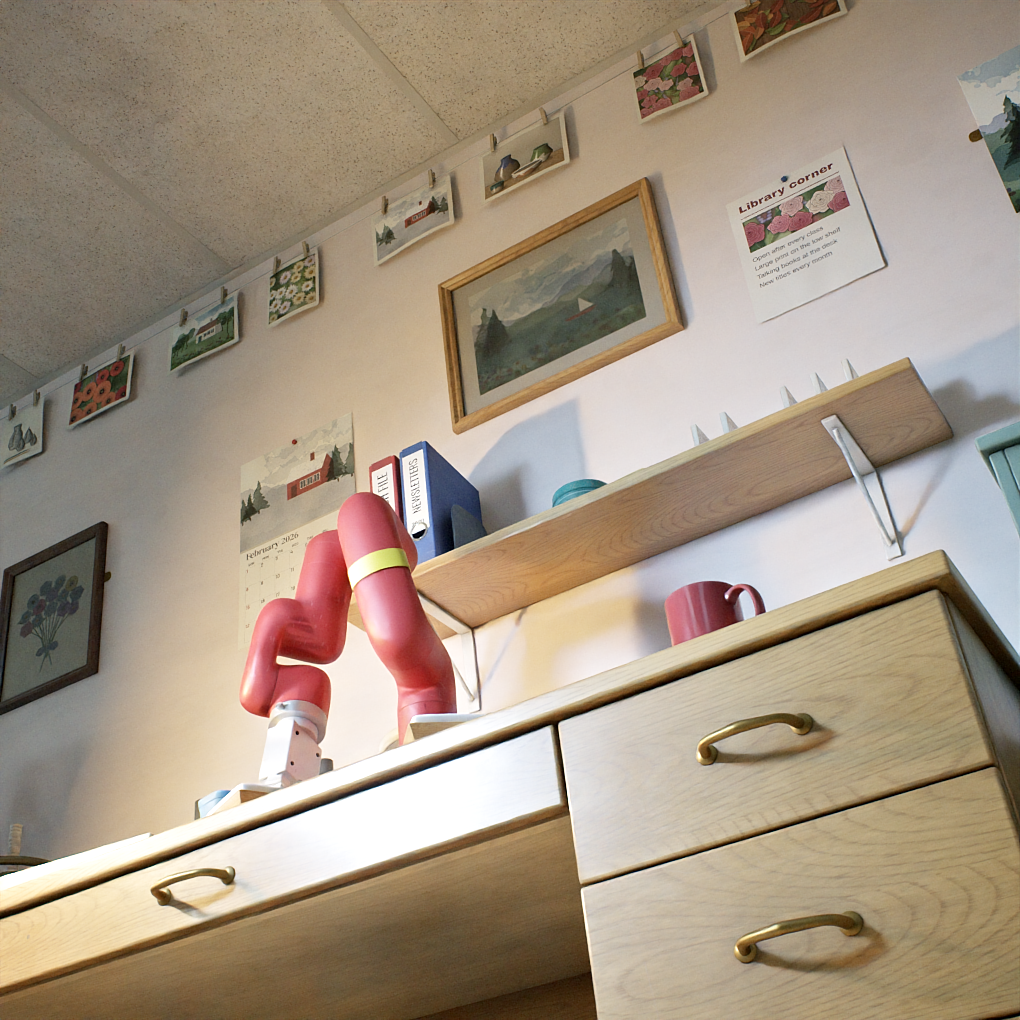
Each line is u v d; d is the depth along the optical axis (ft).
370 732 7.533
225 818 5.169
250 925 5.097
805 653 4.212
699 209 7.918
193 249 9.889
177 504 9.341
